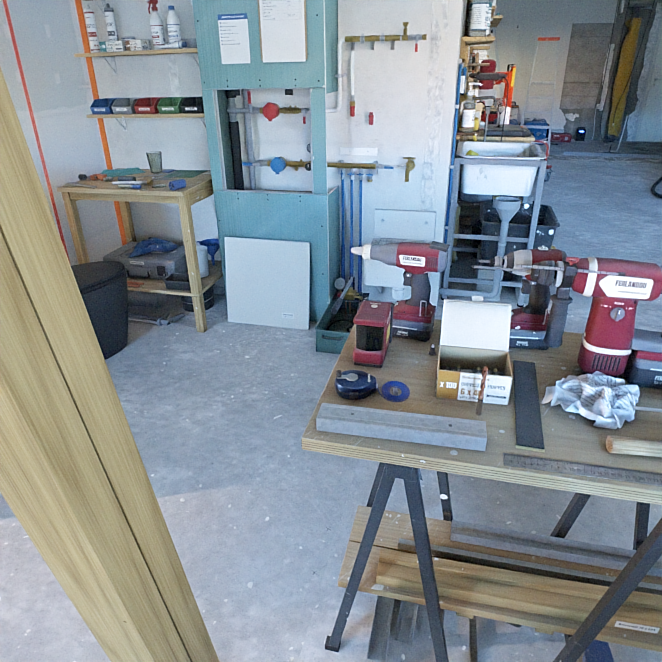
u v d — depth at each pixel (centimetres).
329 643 132.0
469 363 105.7
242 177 293.3
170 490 185.2
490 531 137.8
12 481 41.3
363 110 267.4
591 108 931.3
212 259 318.8
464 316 105.2
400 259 113.7
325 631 138.0
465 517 172.0
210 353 272.2
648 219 481.5
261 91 275.8
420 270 114.0
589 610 114.5
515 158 279.7
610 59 889.5
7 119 31.8
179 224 325.4
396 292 287.0
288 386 243.5
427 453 86.0
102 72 292.8
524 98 951.7
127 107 279.1
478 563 129.7
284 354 270.0
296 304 290.2
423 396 100.6
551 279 98.4
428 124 262.7
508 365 100.1
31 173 34.1
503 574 121.9
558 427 91.3
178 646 62.4
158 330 296.6
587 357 102.9
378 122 268.2
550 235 298.5
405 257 113.1
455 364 106.5
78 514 42.2
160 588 56.8
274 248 283.4
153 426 218.2
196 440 209.7
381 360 108.5
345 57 258.0
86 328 41.1
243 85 250.0
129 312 307.3
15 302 34.0
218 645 134.9
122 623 52.8
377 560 131.5
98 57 289.3
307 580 152.0
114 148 312.7
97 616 53.5
